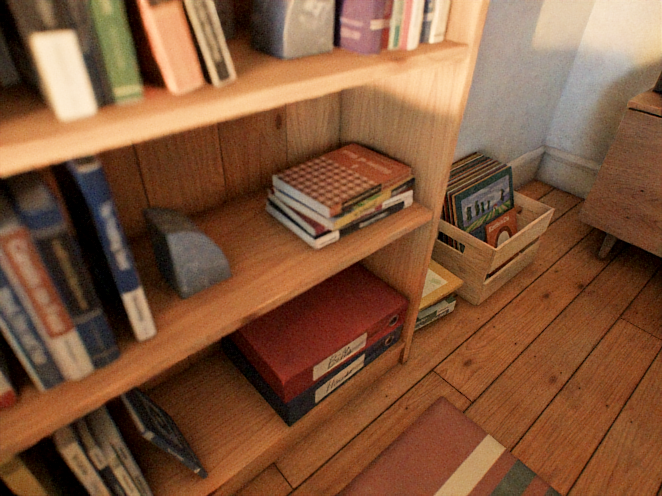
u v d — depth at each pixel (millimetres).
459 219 1296
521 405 1077
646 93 1309
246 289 664
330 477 921
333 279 1064
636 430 1035
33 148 345
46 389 512
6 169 339
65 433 577
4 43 429
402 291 1037
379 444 983
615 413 1069
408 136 839
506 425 1032
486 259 1246
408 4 600
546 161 1970
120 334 585
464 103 739
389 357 1084
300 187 763
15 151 338
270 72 517
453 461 954
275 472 925
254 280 681
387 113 856
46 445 777
